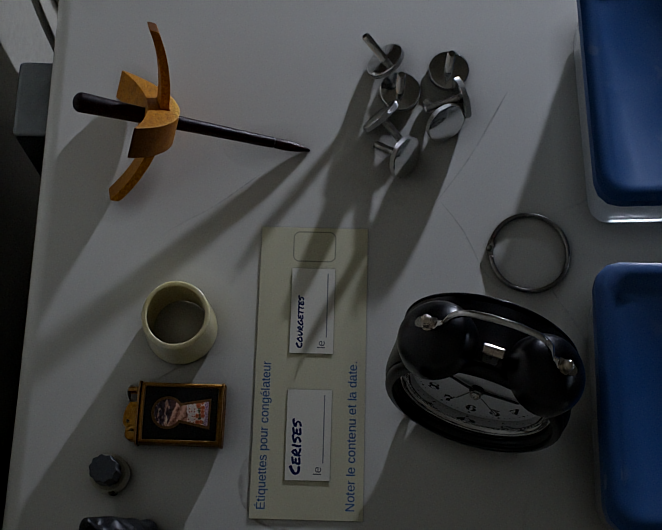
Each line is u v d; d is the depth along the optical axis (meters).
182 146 0.886
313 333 0.840
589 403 0.824
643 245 0.857
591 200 0.868
